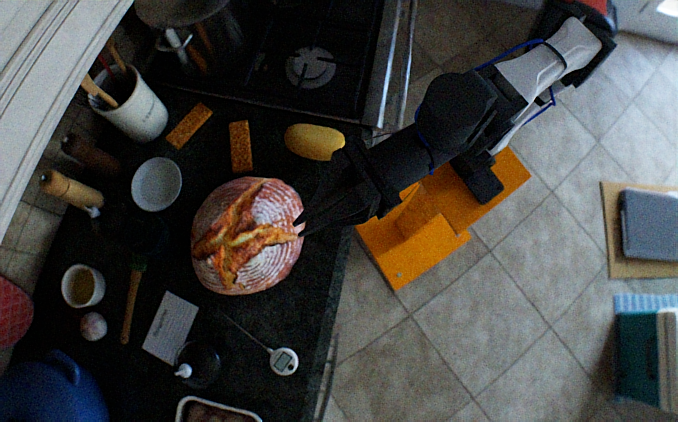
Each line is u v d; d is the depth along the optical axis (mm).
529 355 1172
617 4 1914
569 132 1741
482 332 1244
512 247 1437
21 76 253
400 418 1067
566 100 1849
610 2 1637
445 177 768
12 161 252
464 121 299
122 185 704
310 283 609
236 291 552
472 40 2084
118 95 719
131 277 590
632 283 1287
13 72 247
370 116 793
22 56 255
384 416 1074
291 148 710
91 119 729
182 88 834
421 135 351
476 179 753
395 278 1376
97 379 480
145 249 525
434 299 1333
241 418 448
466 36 2100
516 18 2188
